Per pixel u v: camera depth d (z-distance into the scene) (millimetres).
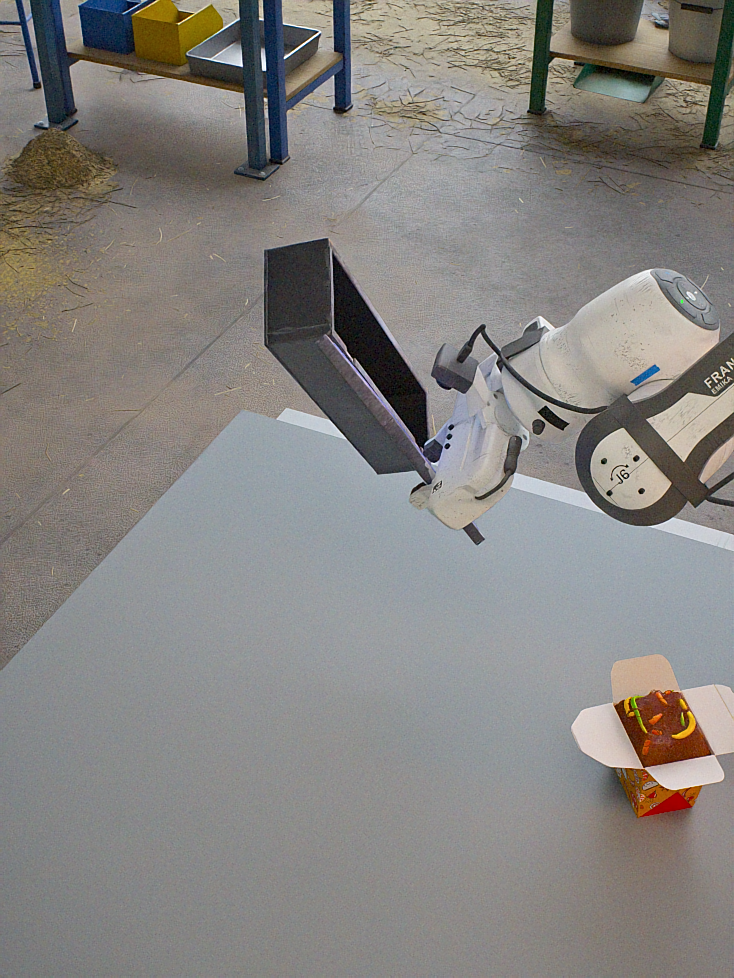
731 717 1287
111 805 1313
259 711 1404
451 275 3449
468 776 1339
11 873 1254
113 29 4047
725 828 1290
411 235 3608
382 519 1637
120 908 1225
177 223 3664
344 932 1206
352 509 1651
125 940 1200
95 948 1194
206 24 4068
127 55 4077
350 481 1693
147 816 1303
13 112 4216
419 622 1503
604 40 4112
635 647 1472
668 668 1319
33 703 1414
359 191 3801
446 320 3287
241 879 1249
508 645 1475
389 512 1647
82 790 1327
